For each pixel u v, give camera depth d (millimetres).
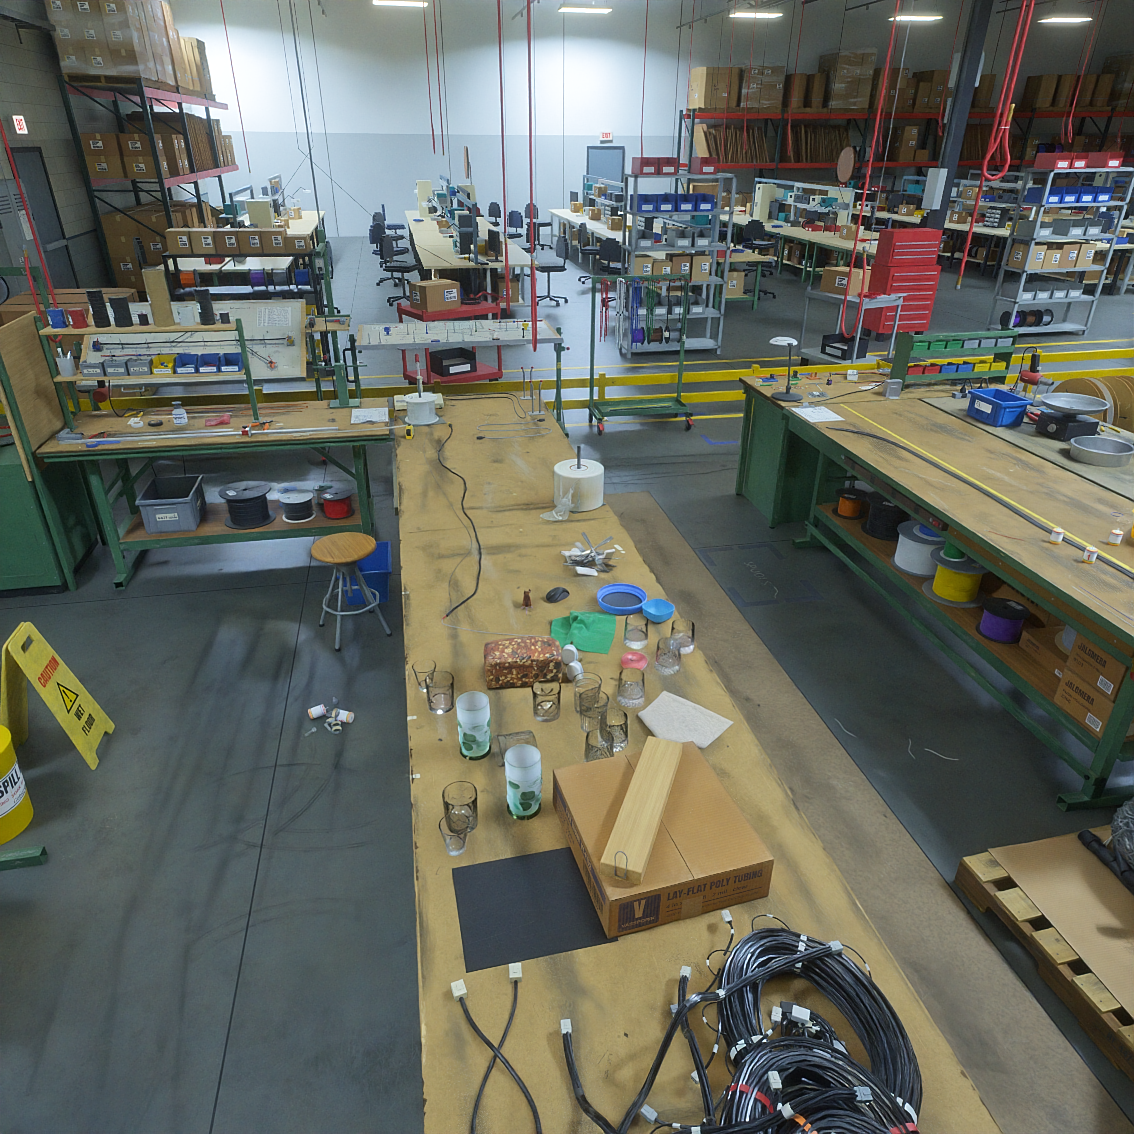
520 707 2410
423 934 1725
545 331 6726
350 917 2804
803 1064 1349
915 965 2652
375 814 3226
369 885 2922
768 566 5116
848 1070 1343
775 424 5511
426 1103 1429
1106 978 2492
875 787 3376
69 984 2593
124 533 4891
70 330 4406
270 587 4847
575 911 1775
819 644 4327
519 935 1721
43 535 4590
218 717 3762
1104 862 2840
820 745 3599
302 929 2762
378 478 6408
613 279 7085
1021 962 2674
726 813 1879
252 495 4906
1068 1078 2350
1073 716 3318
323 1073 2346
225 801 3289
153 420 4797
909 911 2834
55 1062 2381
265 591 4804
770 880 1791
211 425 4770
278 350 6373
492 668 2443
